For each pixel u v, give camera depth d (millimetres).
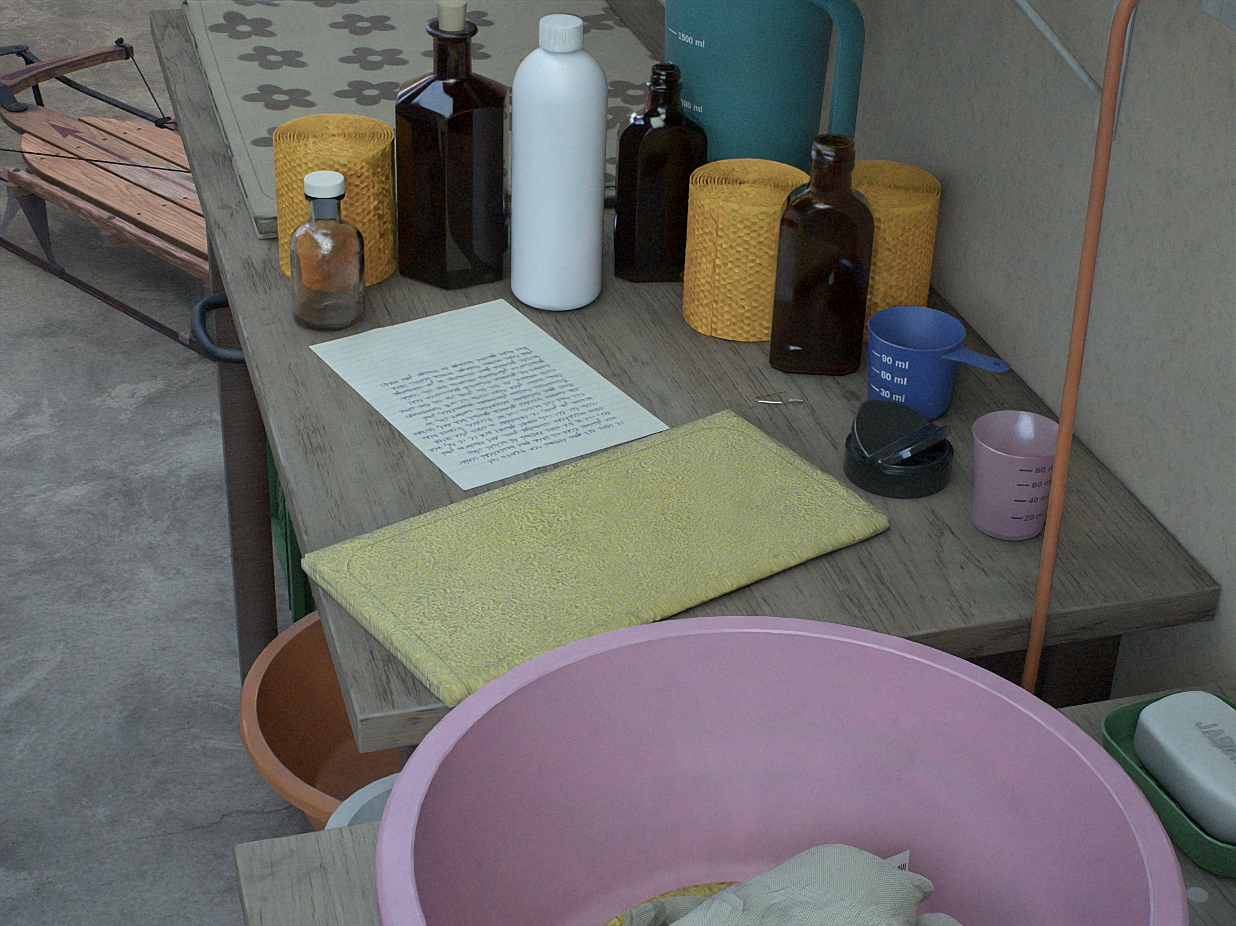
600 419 1275
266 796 2139
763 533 1150
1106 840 835
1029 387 1333
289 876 938
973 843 902
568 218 1363
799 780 940
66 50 4082
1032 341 1332
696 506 1172
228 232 1499
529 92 1325
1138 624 1133
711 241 1345
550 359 1342
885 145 1524
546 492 1176
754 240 1336
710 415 1261
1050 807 869
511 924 876
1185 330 1150
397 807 815
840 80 1378
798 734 936
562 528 1147
